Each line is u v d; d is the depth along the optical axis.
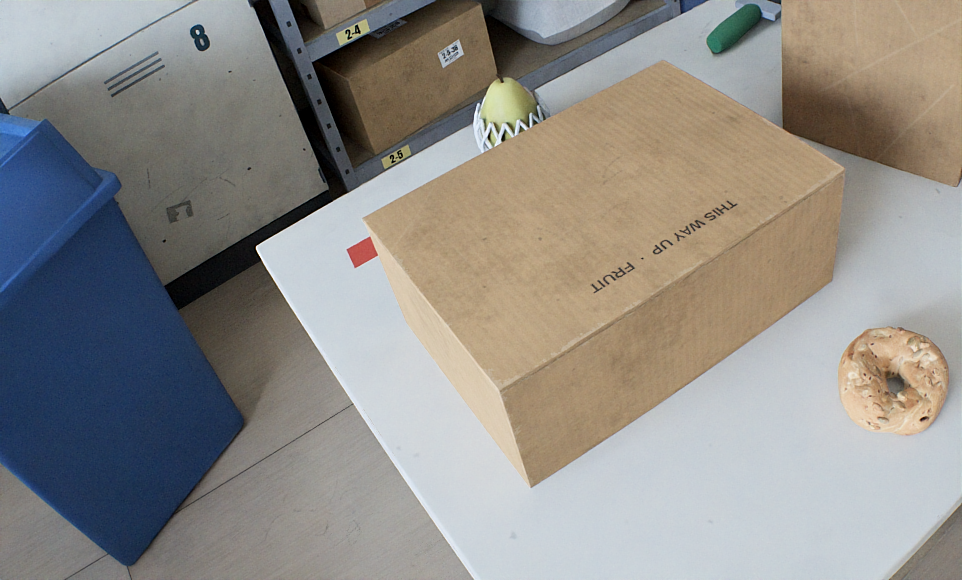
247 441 1.742
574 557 0.536
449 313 0.551
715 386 0.605
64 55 1.548
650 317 0.535
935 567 1.185
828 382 0.581
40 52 1.513
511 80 0.801
